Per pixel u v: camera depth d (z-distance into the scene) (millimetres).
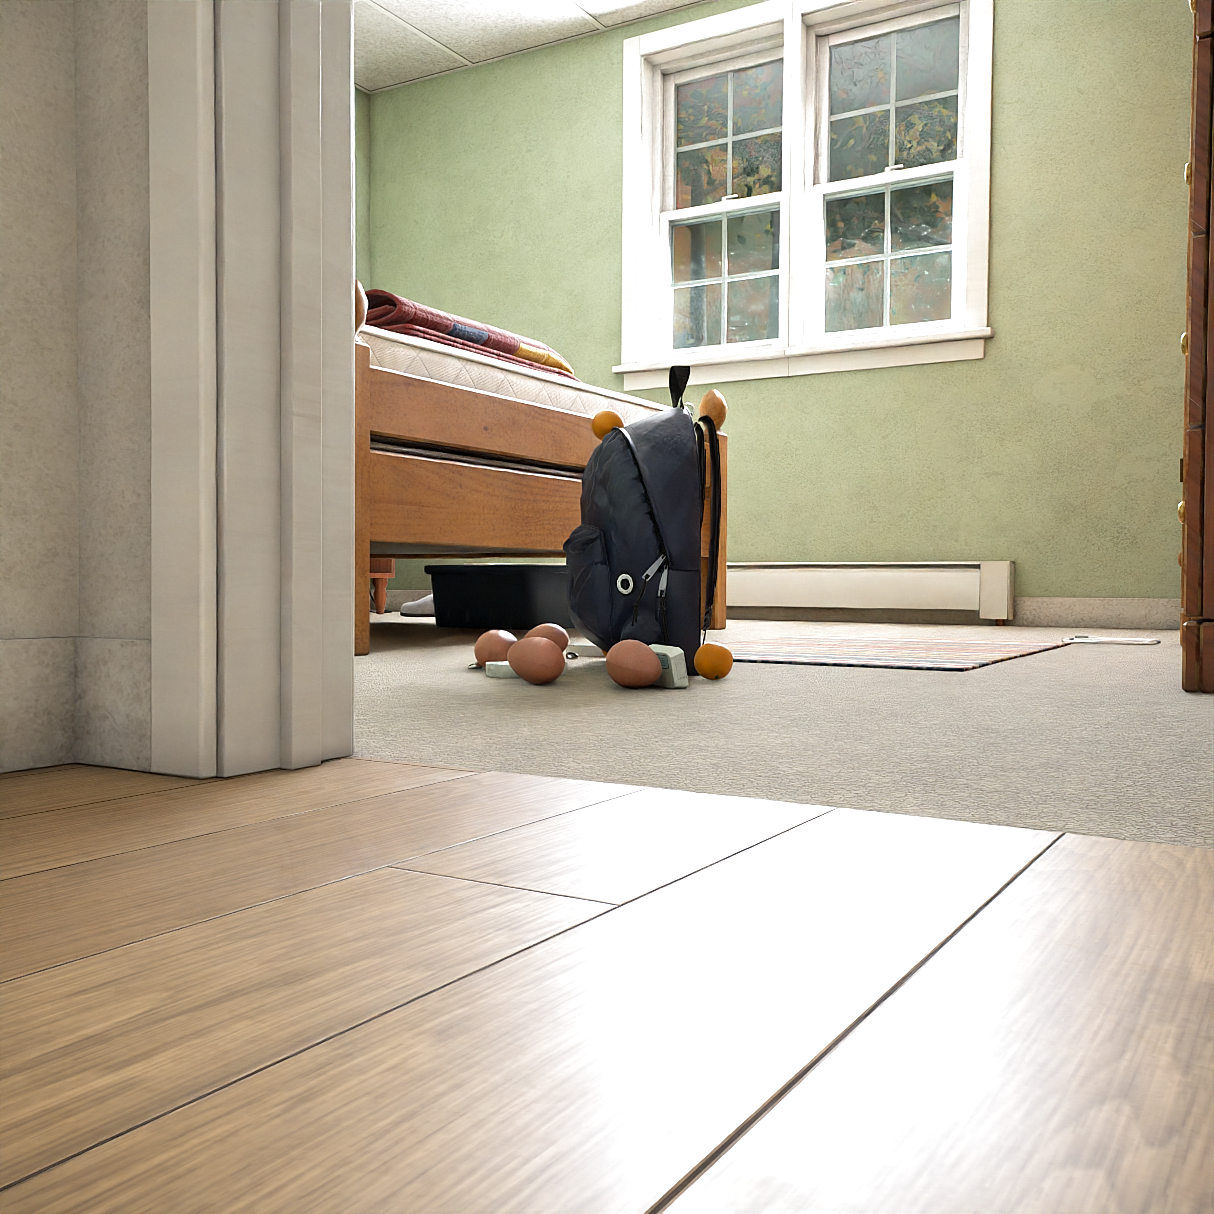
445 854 577
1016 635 3052
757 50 4282
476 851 584
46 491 848
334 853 578
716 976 401
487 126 4755
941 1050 340
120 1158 276
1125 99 3560
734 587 4151
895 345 3887
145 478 832
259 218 814
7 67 822
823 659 1973
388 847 592
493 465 2513
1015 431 3726
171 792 742
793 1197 259
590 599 1705
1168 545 3509
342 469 884
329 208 870
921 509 3879
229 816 668
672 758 893
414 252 4955
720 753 921
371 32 4505
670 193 4474
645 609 1661
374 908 482
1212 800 738
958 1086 316
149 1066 327
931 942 441
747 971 407
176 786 764
